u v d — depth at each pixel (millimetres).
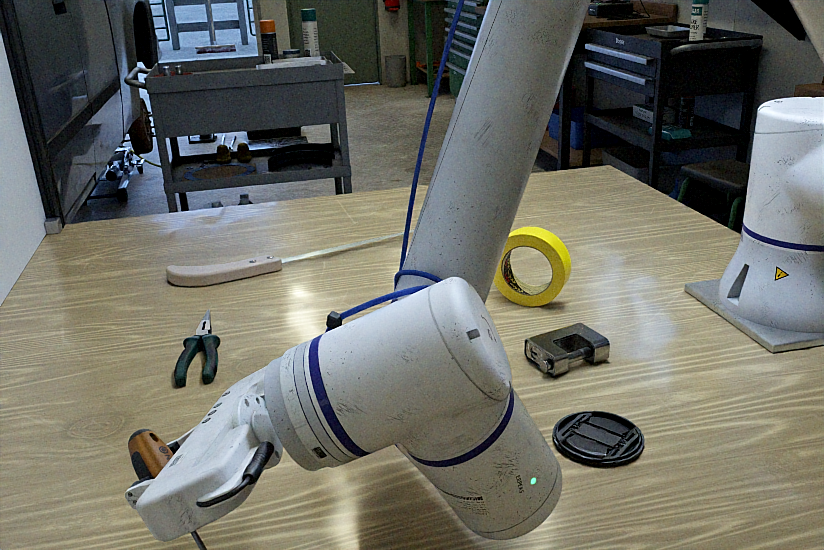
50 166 1607
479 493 608
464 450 577
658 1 4100
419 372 537
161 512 535
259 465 542
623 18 3932
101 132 2971
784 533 713
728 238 1408
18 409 976
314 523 755
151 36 4709
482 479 598
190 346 1074
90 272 1400
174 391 999
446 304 543
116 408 968
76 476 842
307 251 1448
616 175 1816
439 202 694
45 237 1594
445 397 542
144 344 1126
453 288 553
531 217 1567
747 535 712
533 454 620
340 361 558
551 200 1664
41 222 1589
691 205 3605
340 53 8019
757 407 903
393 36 7962
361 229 1548
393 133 5950
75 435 916
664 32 3661
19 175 1479
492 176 677
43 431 927
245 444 571
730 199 3343
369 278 1314
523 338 1088
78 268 1422
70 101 2486
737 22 3457
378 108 6922
